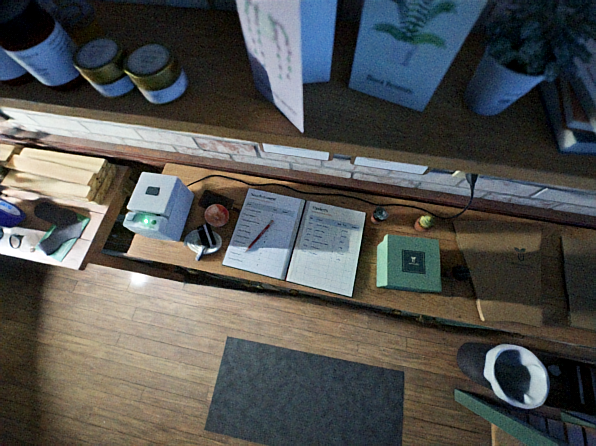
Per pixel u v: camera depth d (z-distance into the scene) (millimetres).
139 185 729
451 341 1470
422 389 1393
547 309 689
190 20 399
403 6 231
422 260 635
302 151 717
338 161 751
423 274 624
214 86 347
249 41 275
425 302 708
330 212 803
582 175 280
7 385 1474
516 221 779
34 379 1481
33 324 1590
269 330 1528
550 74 233
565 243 742
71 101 348
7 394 1458
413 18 236
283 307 1571
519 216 792
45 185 908
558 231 763
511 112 313
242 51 369
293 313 1560
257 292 1612
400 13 237
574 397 1319
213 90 345
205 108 334
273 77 283
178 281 1584
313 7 256
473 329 1487
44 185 908
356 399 1384
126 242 1546
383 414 1355
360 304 1339
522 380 1204
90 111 345
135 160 972
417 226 758
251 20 245
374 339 1489
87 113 351
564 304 692
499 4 332
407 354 1455
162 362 1488
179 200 761
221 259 772
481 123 309
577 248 736
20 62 311
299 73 237
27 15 280
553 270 724
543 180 297
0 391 1465
